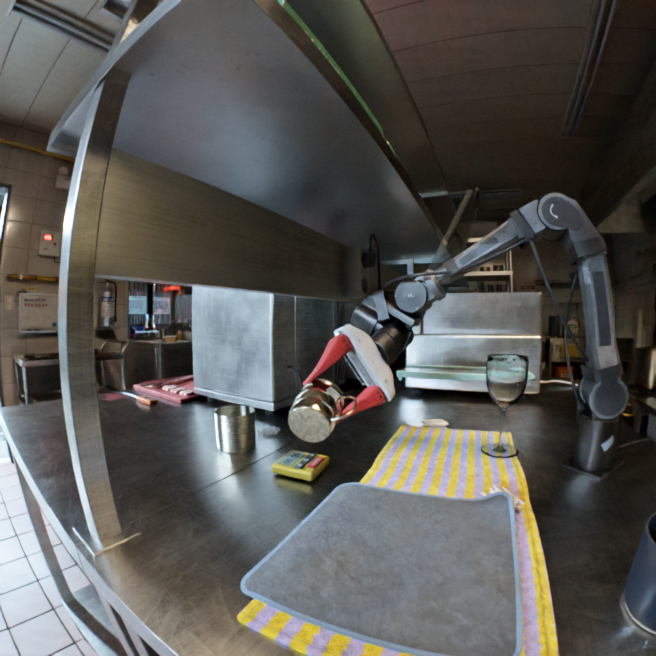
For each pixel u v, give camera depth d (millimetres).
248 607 187
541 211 390
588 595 151
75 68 1164
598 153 1997
